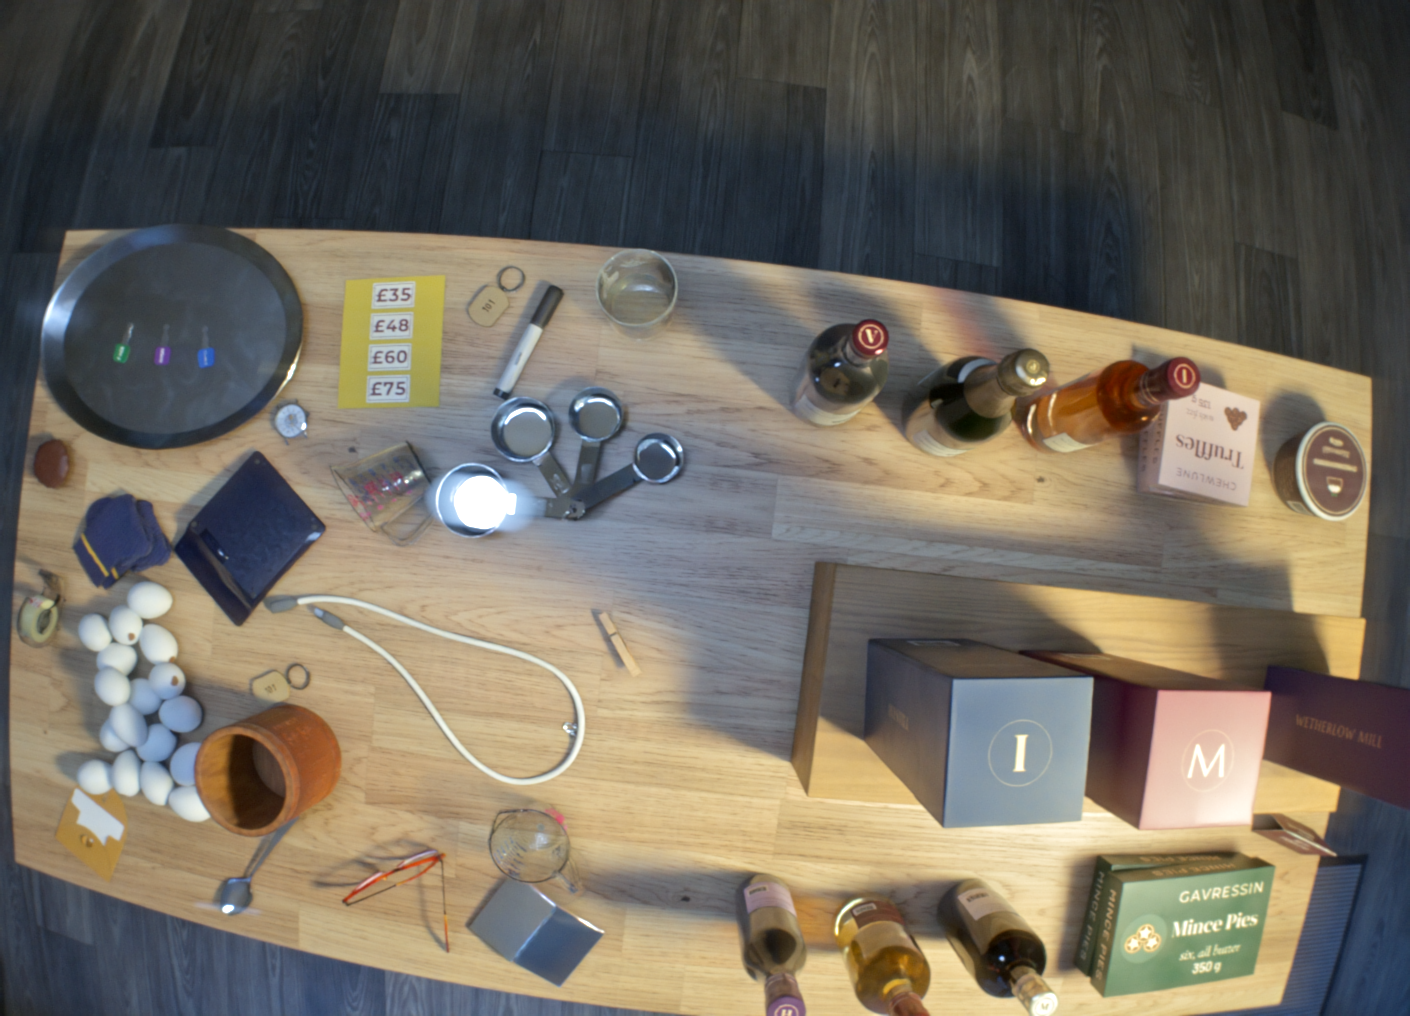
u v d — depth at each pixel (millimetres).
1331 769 760
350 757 1080
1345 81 1979
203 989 1918
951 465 1089
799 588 1085
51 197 1971
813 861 1077
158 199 1969
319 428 1090
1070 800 611
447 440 1090
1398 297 1962
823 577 1002
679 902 1075
